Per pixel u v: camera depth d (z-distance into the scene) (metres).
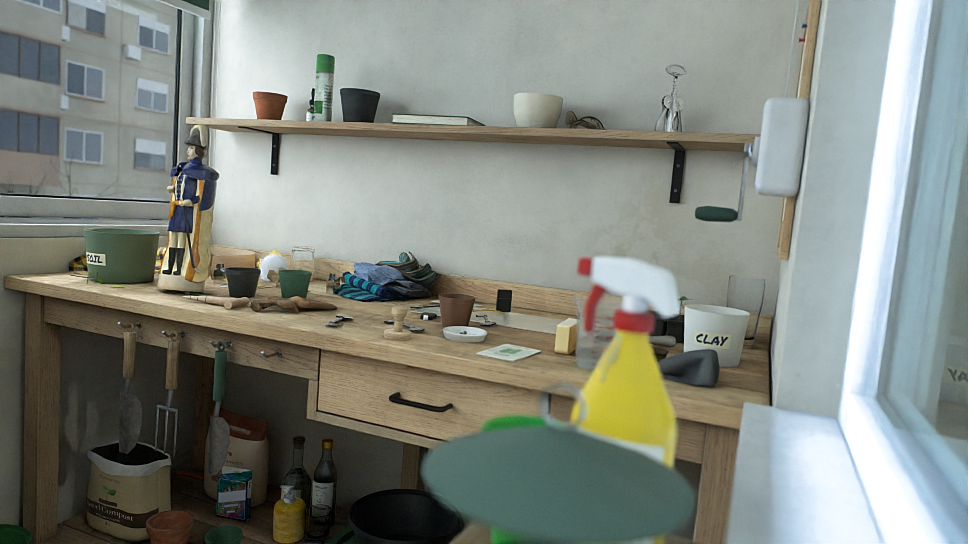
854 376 0.806
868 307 0.796
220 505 1.881
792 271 0.885
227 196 2.170
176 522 1.716
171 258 1.551
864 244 0.813
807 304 0.867
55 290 1.536
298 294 1.598
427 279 1.784
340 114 1.977
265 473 1.982
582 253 1.709
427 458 0.432
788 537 0.512
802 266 0.867
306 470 2.108
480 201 1.814
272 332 1.289
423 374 1.210
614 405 0.556
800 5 1.478
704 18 1.559
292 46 2.032
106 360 1.898
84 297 1.498
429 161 1.869
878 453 0.591
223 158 2.168
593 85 1.672
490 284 1.793
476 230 1.824
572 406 1.102
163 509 1.760
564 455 0.395
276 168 2.074
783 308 1.037
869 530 0.536
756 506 0.565
